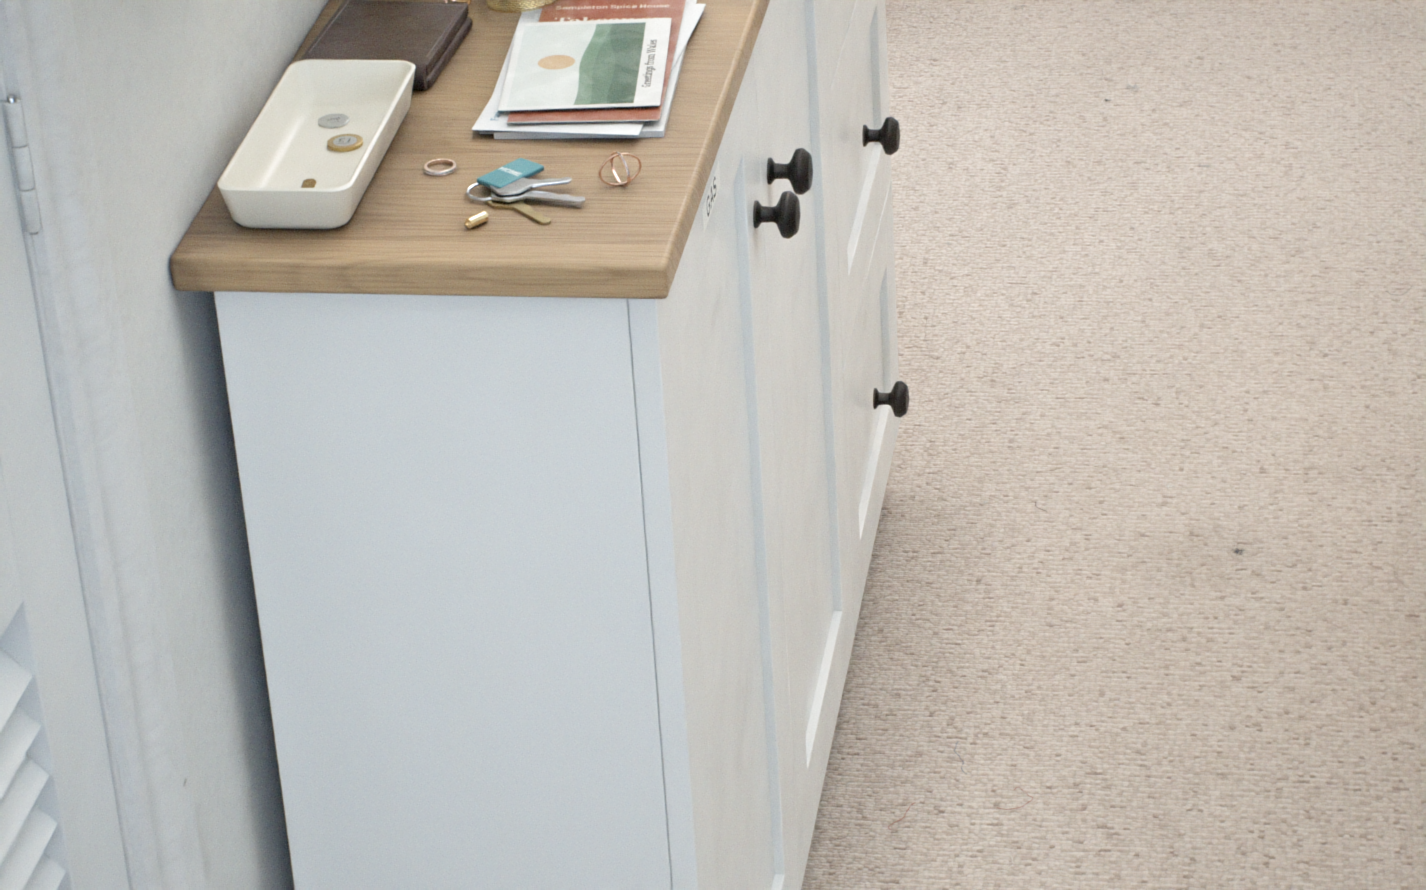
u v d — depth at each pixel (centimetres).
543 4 255.3
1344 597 347.0
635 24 251.5
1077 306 402.1
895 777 324.8
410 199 231.3
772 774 283.4
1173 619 345.1
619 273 221.9
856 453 335.7
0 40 196.7
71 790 211.3
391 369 228.8
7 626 200.3
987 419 380.9
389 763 243.6
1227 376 386.2
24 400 202.0
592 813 243.2
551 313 225.3
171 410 227.8
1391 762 322.9
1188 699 333.2
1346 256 409.0
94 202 207.0
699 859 245.5
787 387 289.0
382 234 227.1
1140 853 313.0
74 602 211.0
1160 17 471.0
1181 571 352.6
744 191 259.4
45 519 205.8
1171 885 308.8
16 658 204.8
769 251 271.7
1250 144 436.1
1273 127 439.9
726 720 261.3
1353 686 333.7
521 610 236.2
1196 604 347.2
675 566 233.3
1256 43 462.0
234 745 243.1
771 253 272.8
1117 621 345.4
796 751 292.9
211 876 238.7
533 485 231.5
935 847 315.3
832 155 307.2
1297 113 443.0
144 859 222.3
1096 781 322.6
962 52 464.9
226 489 239.9
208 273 225.9
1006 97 452.0
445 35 249.7
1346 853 311.5
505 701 239.8
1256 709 331.2
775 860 287.3
